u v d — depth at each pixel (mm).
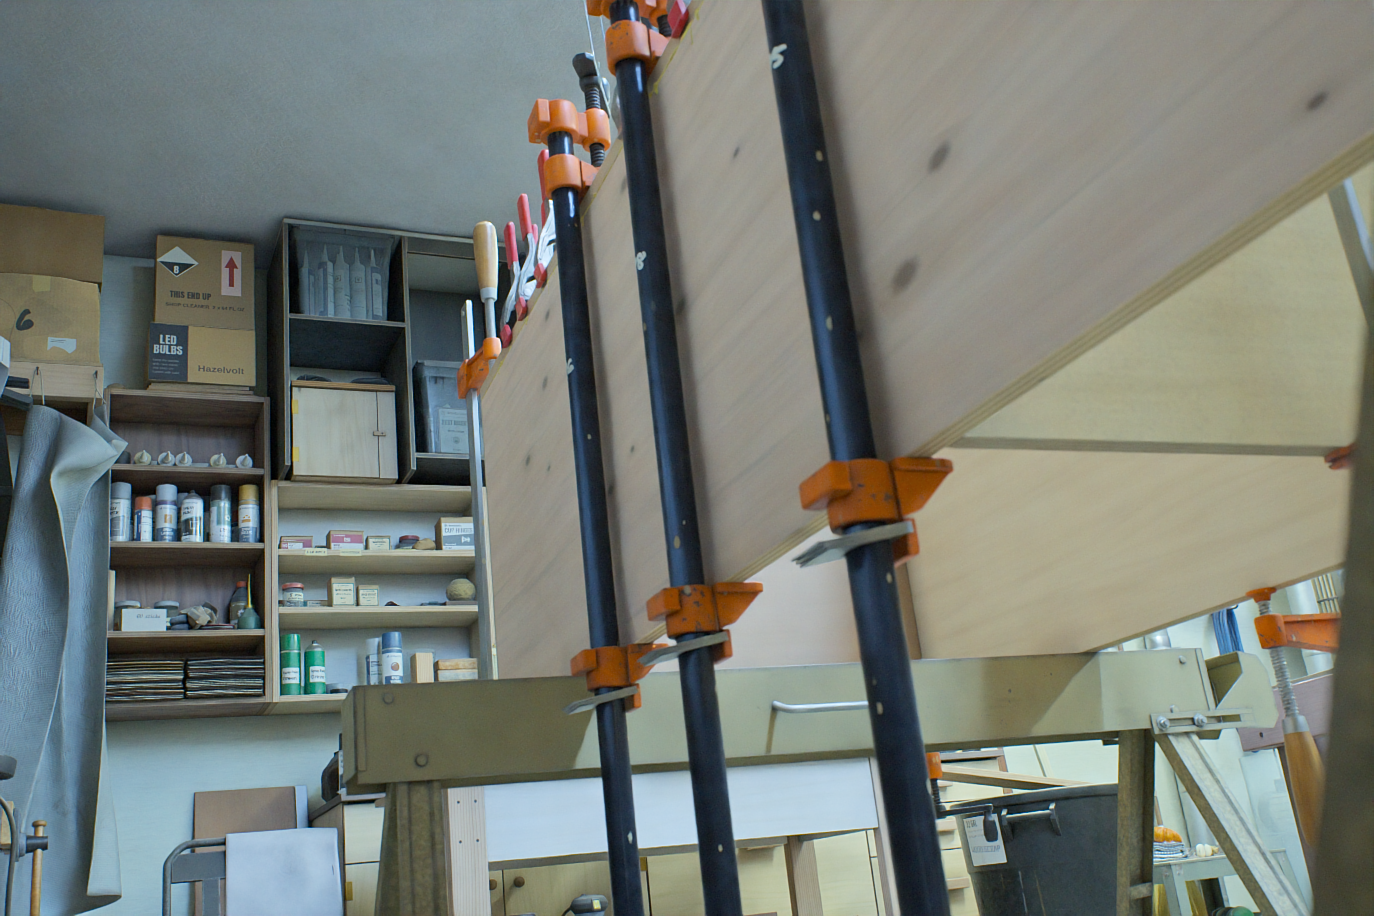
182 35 3541
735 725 1334
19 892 3475
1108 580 1468
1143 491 1418
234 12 3477
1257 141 504
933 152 722
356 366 4771
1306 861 2220
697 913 4074
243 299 4465
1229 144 518
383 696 1224
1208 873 4693
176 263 4415
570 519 1370
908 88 748
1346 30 467
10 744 3567
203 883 3531
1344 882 191
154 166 4104
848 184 813
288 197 4356
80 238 4189
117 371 4456
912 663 1429
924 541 1830
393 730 1217
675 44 1103
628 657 1174
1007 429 737
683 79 1083
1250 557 1275
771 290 915
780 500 896
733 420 974
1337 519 1181
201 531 4173
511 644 1598
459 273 4932
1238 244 530
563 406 1402
